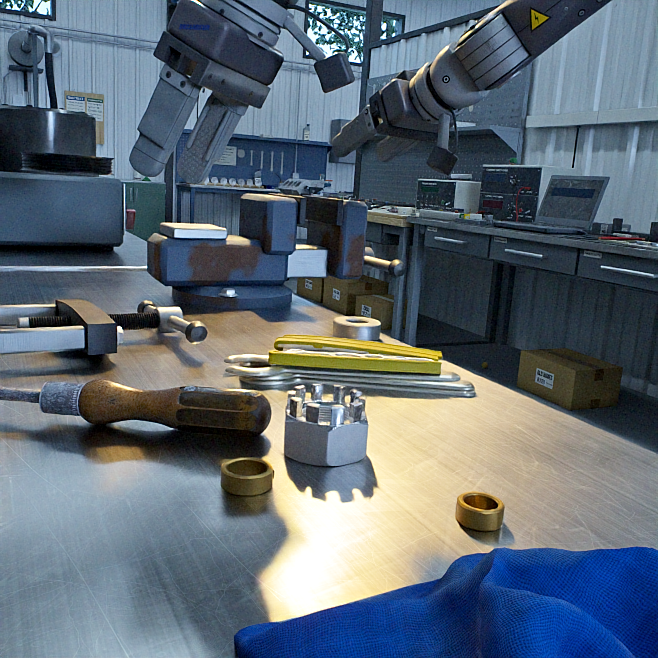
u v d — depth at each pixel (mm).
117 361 549
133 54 8653
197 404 398
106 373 515
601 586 190
